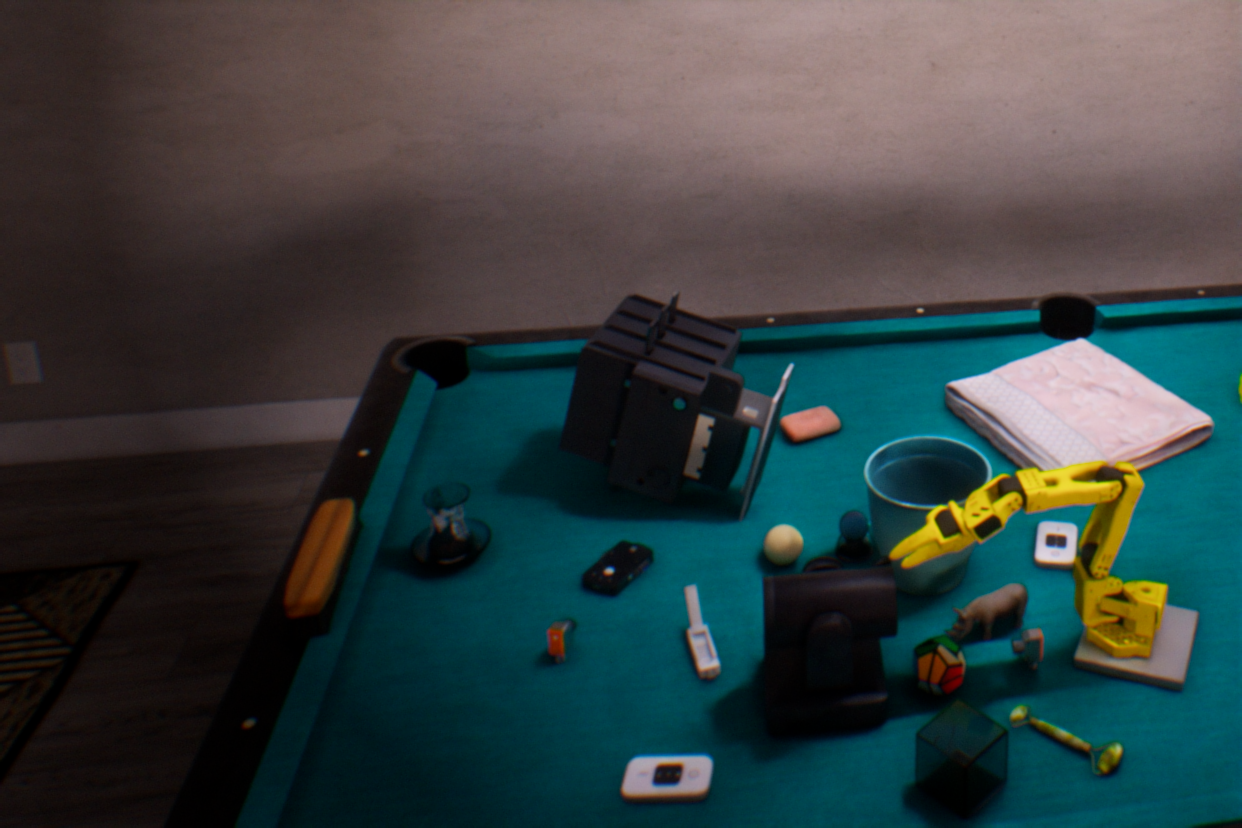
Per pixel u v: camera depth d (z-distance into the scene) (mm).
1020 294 3885
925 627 1875
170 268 3396
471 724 1684
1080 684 1779
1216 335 2712
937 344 2644
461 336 2531
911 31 3585
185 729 2639
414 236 3492
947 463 2028
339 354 3548
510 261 3562
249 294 3455
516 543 2024
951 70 3640
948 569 1922
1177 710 1740
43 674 2755
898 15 3565
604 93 3476
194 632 2896
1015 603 1864
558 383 2465
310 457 3524
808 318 2646
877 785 1611
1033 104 3716
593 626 1858
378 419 2261
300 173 3388
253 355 3504
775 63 3540
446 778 1603
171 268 3397
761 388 2468
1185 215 3912
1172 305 2743
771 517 2103
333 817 1546
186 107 3288
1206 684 1786
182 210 3359
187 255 3395
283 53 3294
